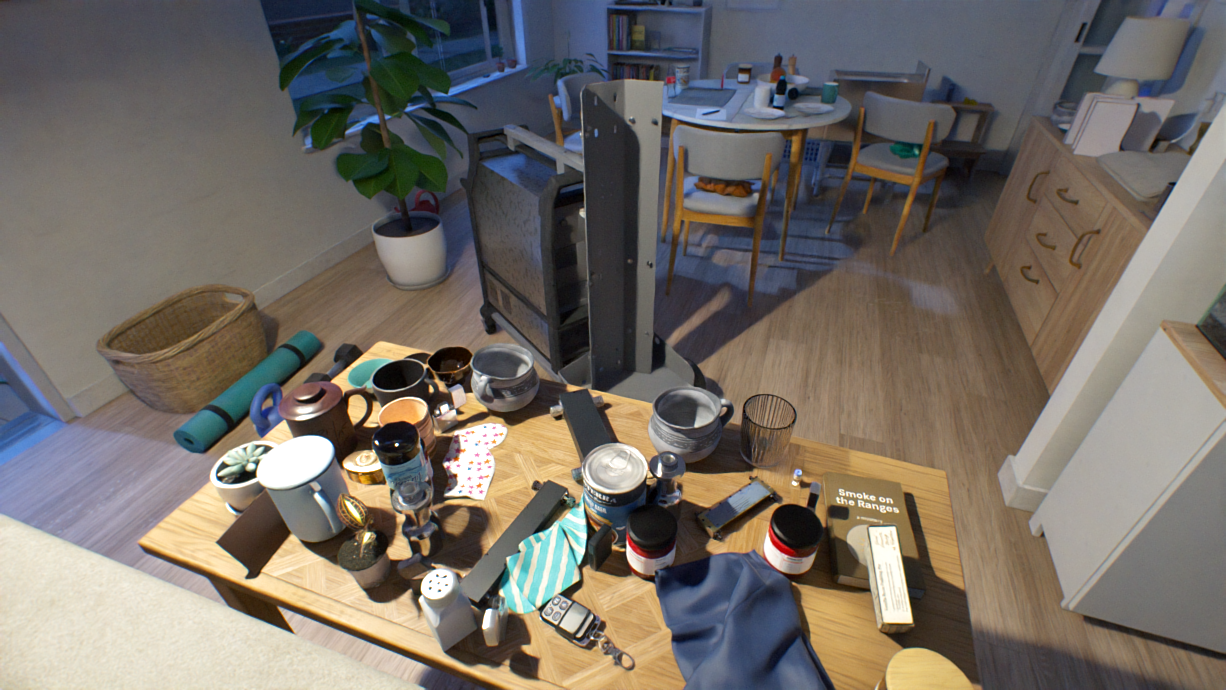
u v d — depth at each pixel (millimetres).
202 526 809
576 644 675
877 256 3201
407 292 2837
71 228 1948
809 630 693
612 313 1952
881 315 2692
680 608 706
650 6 4329
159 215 2206
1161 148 2161
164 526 809
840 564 741
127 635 643
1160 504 1199
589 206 1672
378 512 829
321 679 606
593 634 677
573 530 799
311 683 603
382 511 830
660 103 1554
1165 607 1336
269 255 2700
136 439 1992
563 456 921
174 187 2238
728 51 4582
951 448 1983
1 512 1735
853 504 821
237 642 638
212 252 2434
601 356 2009
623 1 4470
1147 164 1889
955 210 3764
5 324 1847
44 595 681
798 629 677
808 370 2341
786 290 2879
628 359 2098
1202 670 1380
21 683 604
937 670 561
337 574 747
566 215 1813
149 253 2198
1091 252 1870
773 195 3825
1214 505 1156
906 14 4077
